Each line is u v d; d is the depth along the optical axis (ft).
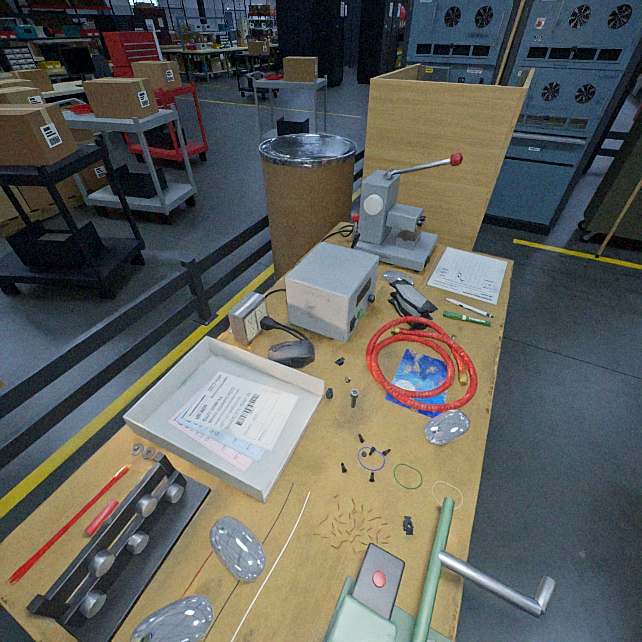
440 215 4.326
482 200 3.988
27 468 4.732
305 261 2.902
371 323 3.128
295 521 1.890
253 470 2.092
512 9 7.371
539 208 9.403
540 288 7.911
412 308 3.044
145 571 1.687
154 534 1.808
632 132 8.262
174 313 6.192
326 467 2.119
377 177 3.620
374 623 0.914
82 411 5.423
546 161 8.770
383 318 3.181
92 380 5.095
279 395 2.500
